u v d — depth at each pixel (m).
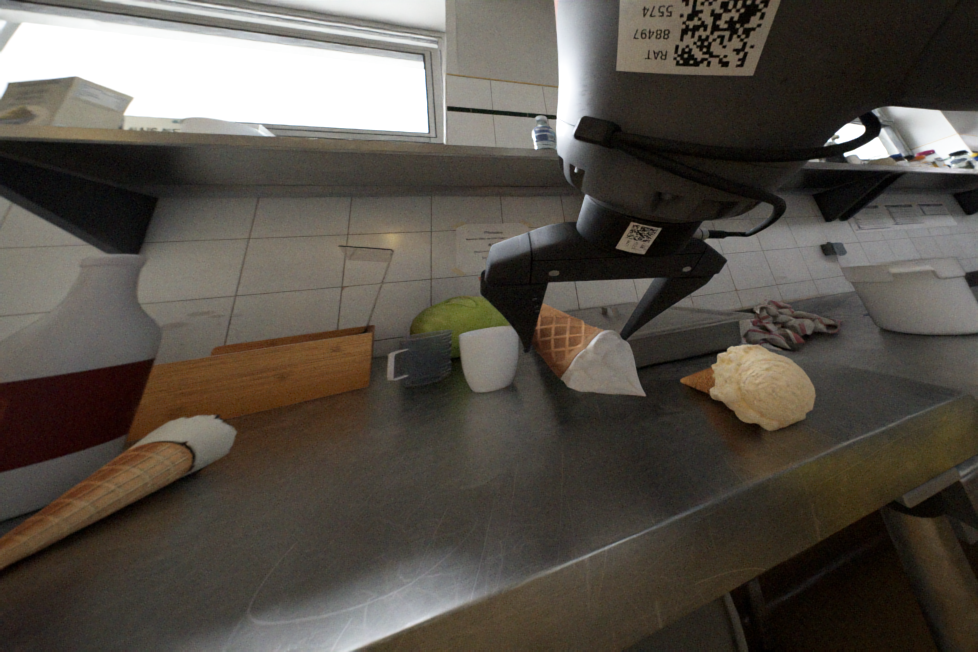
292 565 0.152
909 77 0.066
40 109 0.513
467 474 0.214
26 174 0.528
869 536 0.908
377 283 0.798
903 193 1.702
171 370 0.377
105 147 0.543
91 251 0.663
